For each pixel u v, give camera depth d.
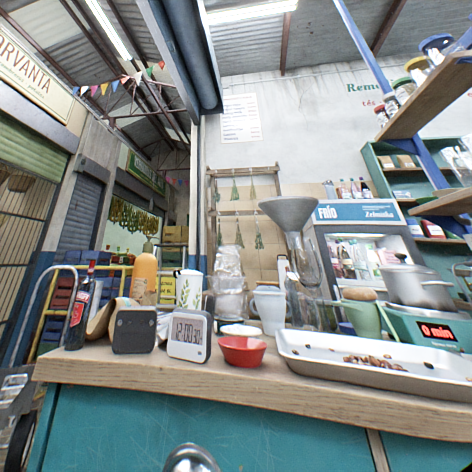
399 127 1.014
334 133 2.838
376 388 0.429
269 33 2.986
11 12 4.502
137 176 6.042
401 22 2.804
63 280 3.276
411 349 0.586
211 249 2.469
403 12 2.709
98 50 5.557
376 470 0.387
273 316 0.705
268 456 0.411
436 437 0.372
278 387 0.424
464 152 2.438
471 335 0.623
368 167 2.516
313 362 0.449
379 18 2.767
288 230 0.874
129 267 3.102
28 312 2.499
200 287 0.756
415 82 0.980
